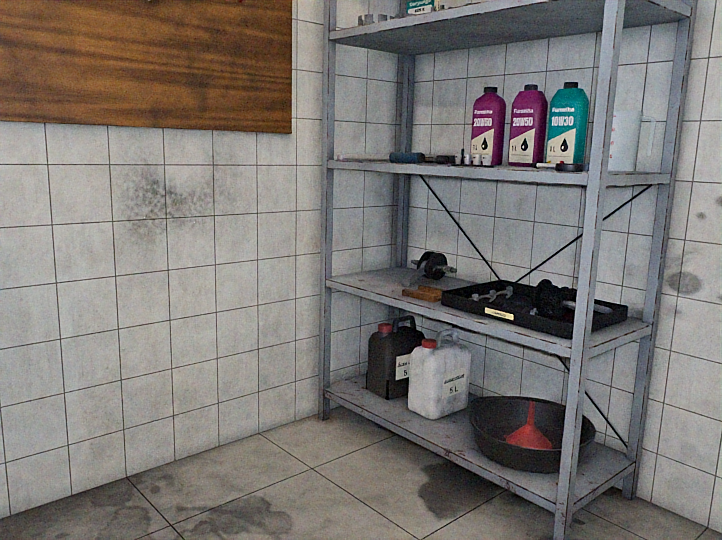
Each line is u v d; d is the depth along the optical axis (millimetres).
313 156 2044
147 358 1769
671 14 1454
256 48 1819
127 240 1674
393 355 2057
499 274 2031
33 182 1497
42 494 1634
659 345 1662
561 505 1482
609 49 1273
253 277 1964
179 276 1793
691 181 1555
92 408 1686
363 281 2063
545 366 1938
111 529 1543
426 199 2237
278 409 2120
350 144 2141
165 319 1786
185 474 1809
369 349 2124
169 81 1661
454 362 1950
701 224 1549
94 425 1697
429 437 1824
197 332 1863
